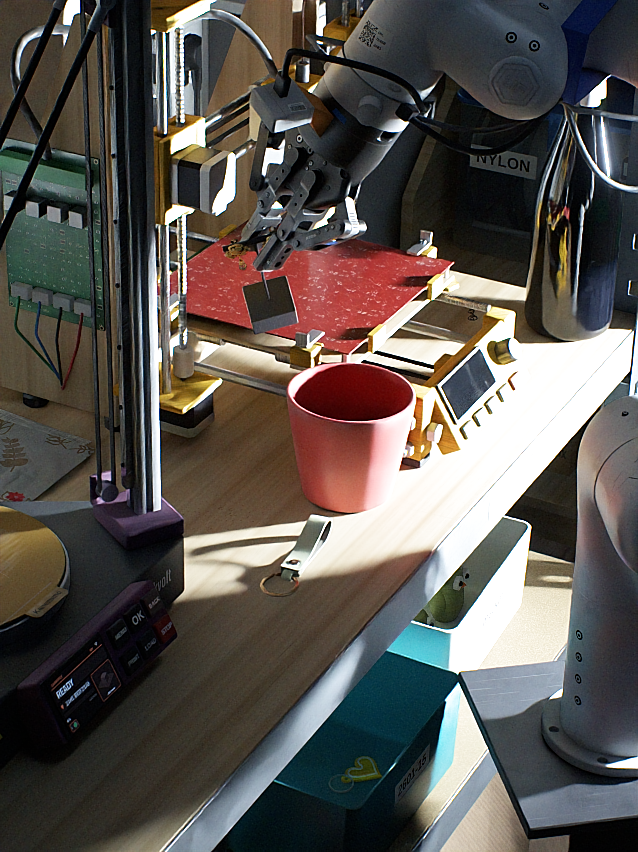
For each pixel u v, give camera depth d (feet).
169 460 5.974
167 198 5.590
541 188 6.496
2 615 4.833
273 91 5.117
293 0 6.374
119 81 4.679
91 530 5.264
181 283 5.853
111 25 4.541
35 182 5.834
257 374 6.440
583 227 6.454
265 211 5.528
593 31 5.349
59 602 4.953
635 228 6.734
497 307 6.883
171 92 7.605
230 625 5.268
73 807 4.644
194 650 5.172
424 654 6.537
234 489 5.843
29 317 6.080
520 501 10.080
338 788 6.286
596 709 5.680
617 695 5.633
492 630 6.868
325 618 5.304
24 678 4.720
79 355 6.051
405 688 6.388
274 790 5.825
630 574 5.465
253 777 4.863
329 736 6.504
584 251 6.493
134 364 5.022
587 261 6.512
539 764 5.748
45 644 4.833
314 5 6.508
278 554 5.558
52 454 5.958
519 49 5.017
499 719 5.920
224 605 5.345
